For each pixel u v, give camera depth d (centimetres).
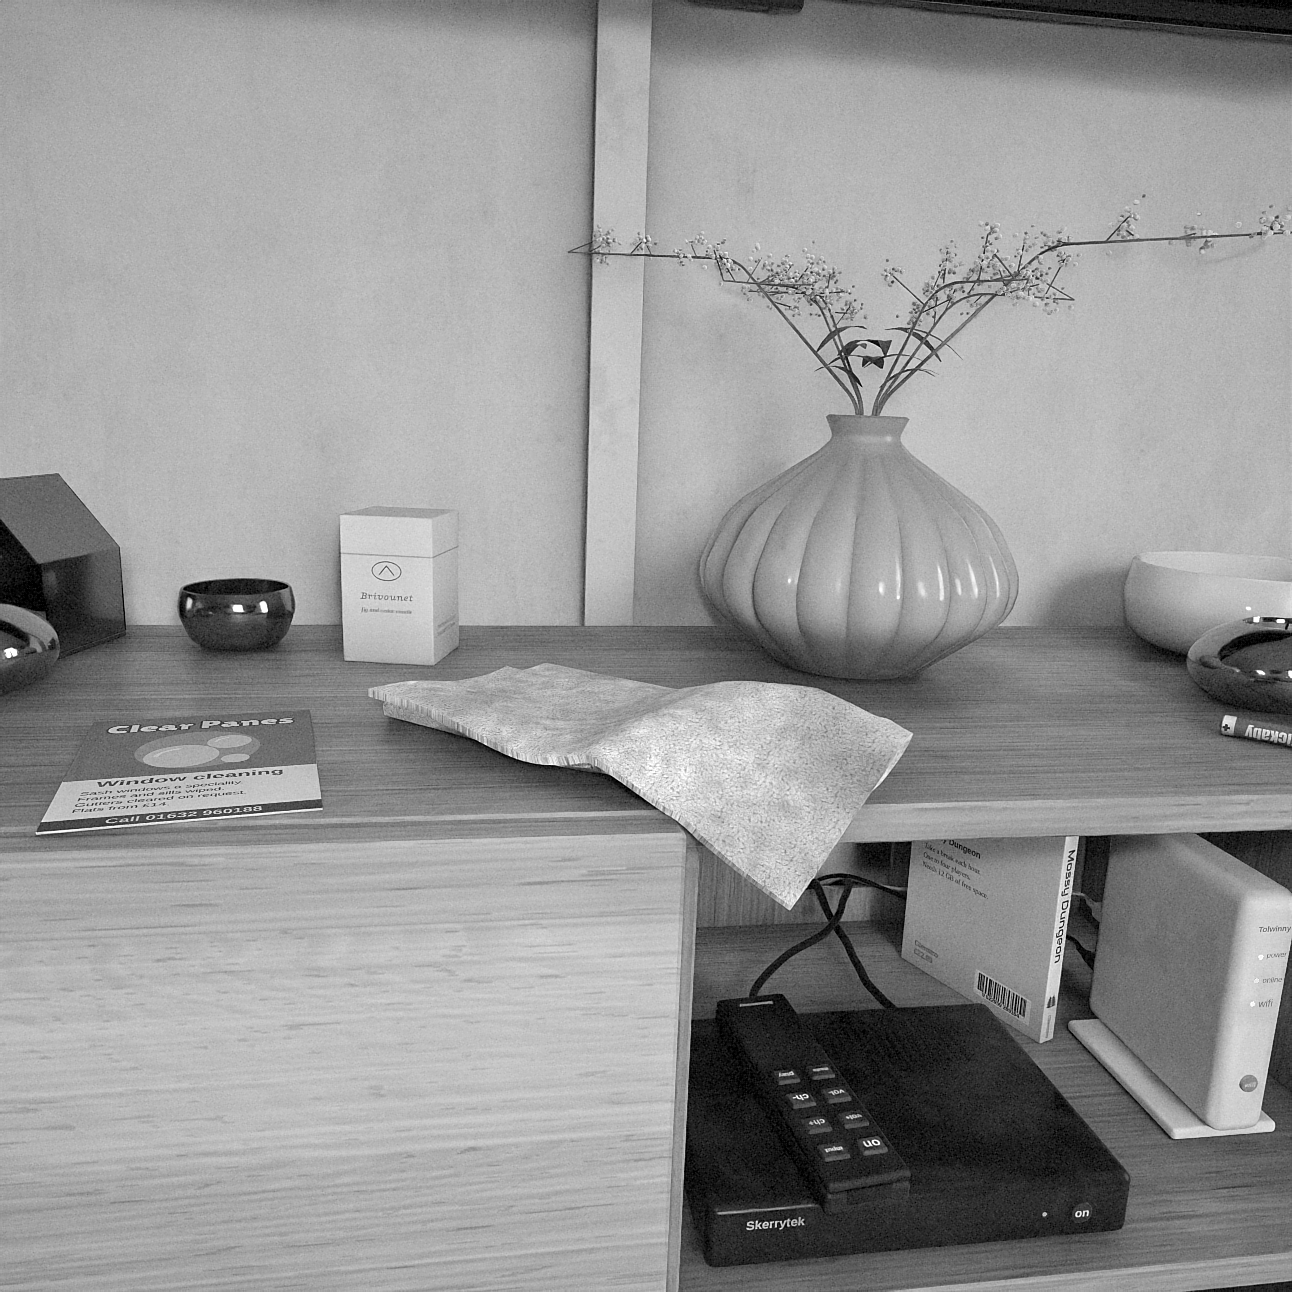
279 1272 45.2
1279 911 61.2
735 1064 64.4
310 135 77.0
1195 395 91.8
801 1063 61.5
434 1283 46.5
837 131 82.5
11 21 72.7
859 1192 52.4
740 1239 53.3
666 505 86.9
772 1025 65.2
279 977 42.3
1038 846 73.1
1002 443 90.1
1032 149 85.0
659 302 83.3
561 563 86.7
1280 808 50.2
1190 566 87.6
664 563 88.0
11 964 40.5
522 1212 46.4
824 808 45.4
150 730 53.4
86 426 79.0
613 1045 45.2
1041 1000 74.1
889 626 62.4
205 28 74.5
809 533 63.8
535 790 47.3
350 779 47.9
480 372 82.4
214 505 81.6
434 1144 45.0
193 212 76.9
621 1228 47.3
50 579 65.9
